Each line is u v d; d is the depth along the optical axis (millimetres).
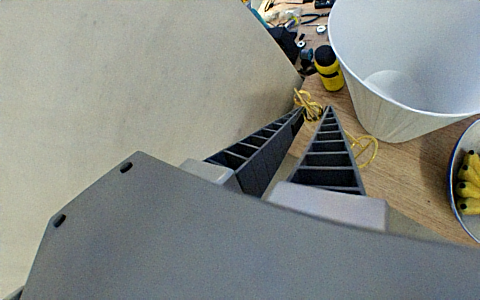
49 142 143
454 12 81
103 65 166
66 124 156
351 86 197
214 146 363
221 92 320
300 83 514
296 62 654
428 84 204
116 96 195
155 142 265
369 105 176
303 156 59
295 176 52
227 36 275
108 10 138
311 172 52
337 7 176
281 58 401
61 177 166
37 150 132
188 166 71
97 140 195
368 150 323
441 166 190
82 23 124
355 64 285
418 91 240
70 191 181
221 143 374
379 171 295
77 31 124
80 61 143
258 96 397
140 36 183
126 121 218
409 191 235
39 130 129
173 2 188
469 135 132
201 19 229
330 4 536
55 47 113
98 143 198
